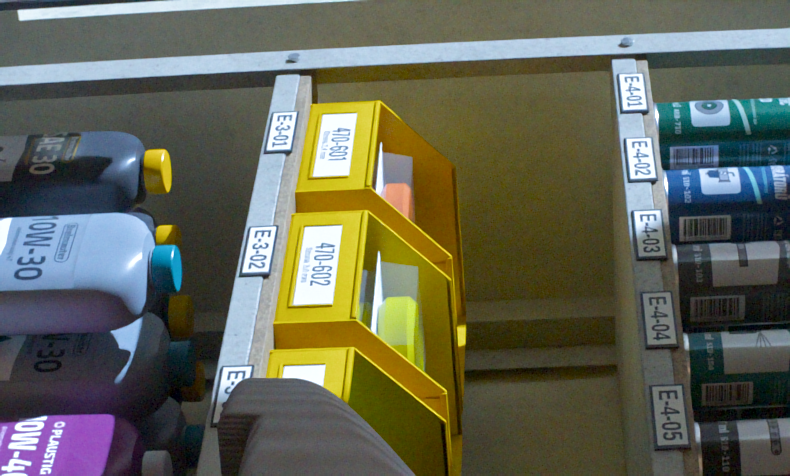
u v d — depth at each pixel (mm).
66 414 1571
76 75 1746
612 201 1944
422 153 1729
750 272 1456
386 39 1854
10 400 1567
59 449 1474
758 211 1545
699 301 1459
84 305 1515
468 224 1965
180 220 1977
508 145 1913
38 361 1573
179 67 1742
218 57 1752
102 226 1563
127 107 1906
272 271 1465
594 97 1880
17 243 1552
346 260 1494
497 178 1934
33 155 1670
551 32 1843
